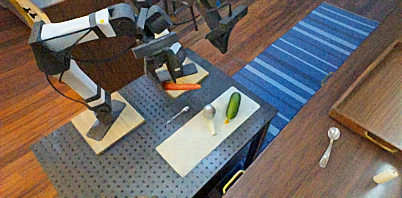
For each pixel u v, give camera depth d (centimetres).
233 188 65.8
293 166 69.3
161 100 111.0
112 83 183.1
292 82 208.1
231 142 97.6
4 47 239.9
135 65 189.7
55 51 66.0
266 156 71.2
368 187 65.7
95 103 88.3
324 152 71.7
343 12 267.8
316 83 207.0
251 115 105.3
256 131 100.5
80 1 132.4
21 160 169.5
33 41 62.0
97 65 164.1
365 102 81.4
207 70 122.2
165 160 93.4
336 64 220.2
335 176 67.4
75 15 134.7
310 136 75.0
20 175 163.3
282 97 198.5
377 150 72.0
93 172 91.0
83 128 100.5
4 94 204.9
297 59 224.8
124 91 114.5
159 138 99.9
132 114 104.3
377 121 76.9
